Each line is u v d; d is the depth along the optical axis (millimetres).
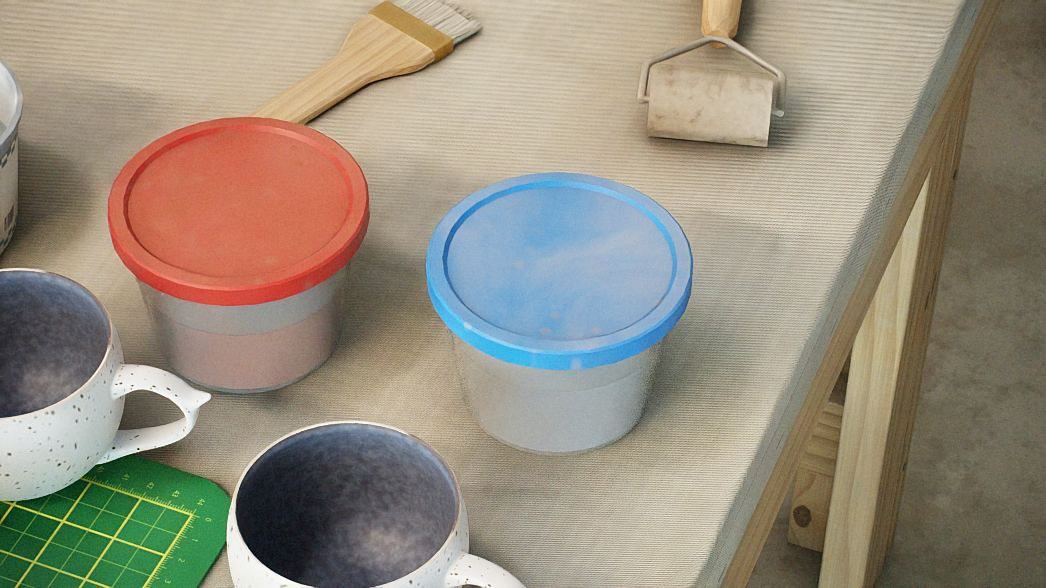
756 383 1189
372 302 1225
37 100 1333
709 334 1212
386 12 1377
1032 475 2307
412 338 1208
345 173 1170
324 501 1093
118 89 1340
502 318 1103
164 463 1148
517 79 1350
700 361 1199
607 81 1350
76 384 1153
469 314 1102
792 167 1301
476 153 1306
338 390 1182
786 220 1271
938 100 1417
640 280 1122
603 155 1306
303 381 1186
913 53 1370
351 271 1241
